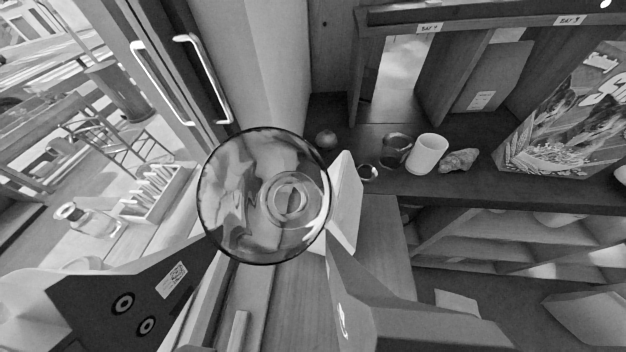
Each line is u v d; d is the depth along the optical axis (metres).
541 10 0.382
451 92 0.565
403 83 2.631
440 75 0.626
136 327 0.072
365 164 0.572
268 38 0.300
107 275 0.063
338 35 0.773
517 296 1.022
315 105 0.856
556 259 0.753
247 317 0.332
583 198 0.437
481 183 0.501
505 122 0.634
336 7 0.701
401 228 0.425
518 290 1.038
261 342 0.337
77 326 0.055
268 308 0.363
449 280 1.120
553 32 0.524
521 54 0.548
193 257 0.100
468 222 0.727
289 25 0.439
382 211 0.458
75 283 0.055
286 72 0.432
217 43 0.253
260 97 0.312
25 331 0.053
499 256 0.857
